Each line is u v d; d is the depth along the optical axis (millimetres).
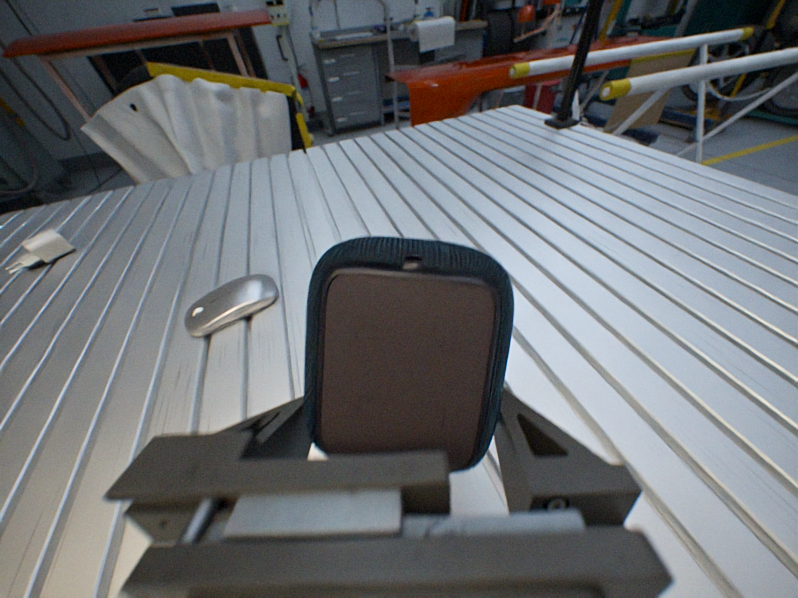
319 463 71
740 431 215
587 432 224
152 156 1138
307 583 51
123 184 2969
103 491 221
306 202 537
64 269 445
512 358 274
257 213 522
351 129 3587
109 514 210
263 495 67
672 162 534
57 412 276
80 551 196
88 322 356
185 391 277
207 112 1073
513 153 622
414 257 148
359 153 697
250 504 66
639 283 328
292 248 434
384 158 661
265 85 1127
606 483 82
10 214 614
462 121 818
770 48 2501
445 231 433
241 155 1227
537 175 539
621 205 445
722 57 2728
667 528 180
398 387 93
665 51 1380
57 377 301
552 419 232
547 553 51
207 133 1117
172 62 2703
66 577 186
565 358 270
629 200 453
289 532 60
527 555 51
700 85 1482
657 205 437
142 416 263
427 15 3371
